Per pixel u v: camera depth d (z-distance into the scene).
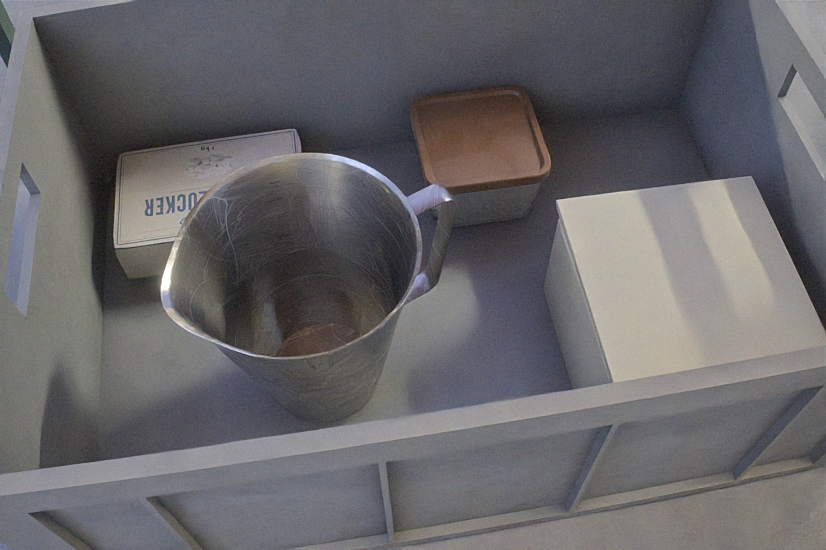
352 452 0.429
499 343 0.686
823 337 0.564
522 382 0.666
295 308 0.673
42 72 0.627
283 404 0.621
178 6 0.633
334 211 0.601
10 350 0.501
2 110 0.560
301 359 0.491
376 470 0.480
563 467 0.532
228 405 0.660
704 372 0.440
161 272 0.717
